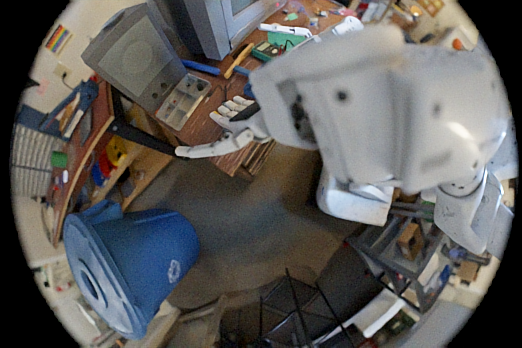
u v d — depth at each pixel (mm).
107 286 236
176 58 311
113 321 199
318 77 61
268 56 371
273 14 439
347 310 985
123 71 196
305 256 1078
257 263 1067
